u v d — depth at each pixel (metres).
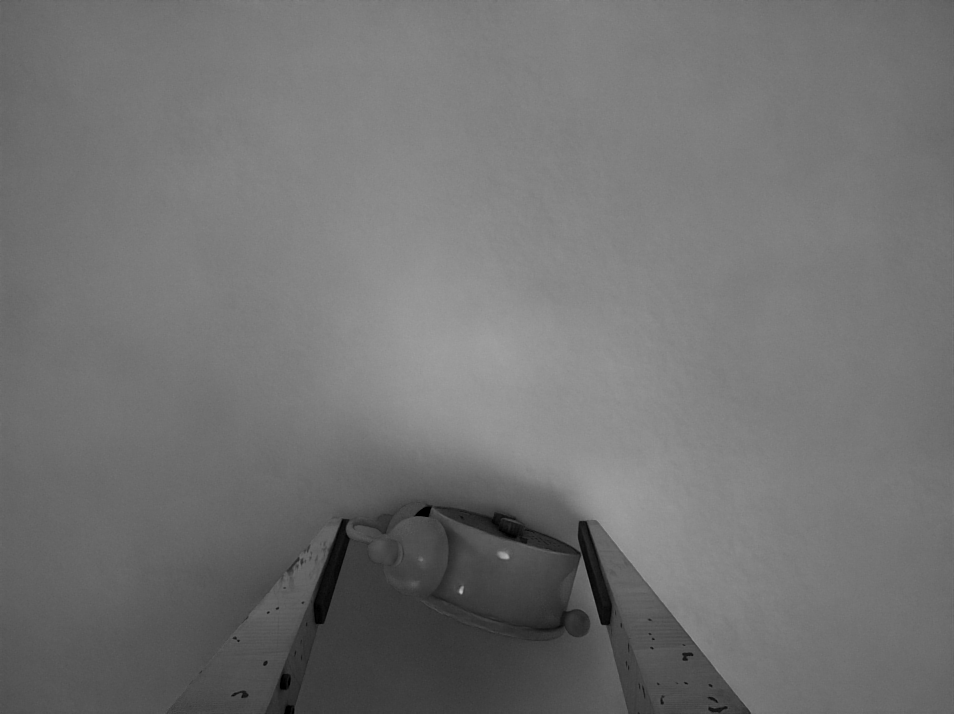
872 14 0.193
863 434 0.186
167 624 0.172
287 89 0.181
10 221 0.175
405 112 0.183
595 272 0.184
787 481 0.184
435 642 0.175
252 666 0.110
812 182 0.189
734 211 0.187
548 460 0.180
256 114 0.180
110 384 0.174
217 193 0.179
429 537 0.136
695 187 0.187
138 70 0.179
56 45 0.178
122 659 0.171
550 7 0.187
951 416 0.187
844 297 0.188
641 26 0.188
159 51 0.180
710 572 0.181
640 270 0.184
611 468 0.181
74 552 0.171
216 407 0.175
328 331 0.178
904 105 0.192
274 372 0.177
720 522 0.182
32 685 0.169
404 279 0.180
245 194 0.179
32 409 0.173
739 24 0.190
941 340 0.189
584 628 0.142
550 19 0.187
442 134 0.183
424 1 0.185
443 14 0.185
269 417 0.176
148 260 0.177
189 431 0.175
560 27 0.187
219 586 0.173
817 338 0.186
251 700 0.103
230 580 0.173
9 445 0.172
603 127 0.186
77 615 0.170
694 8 0.190
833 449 0.185
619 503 0.180
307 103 0.181
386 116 0.183
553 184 0.184
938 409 0.187
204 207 0.178
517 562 0.138
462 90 0.184
